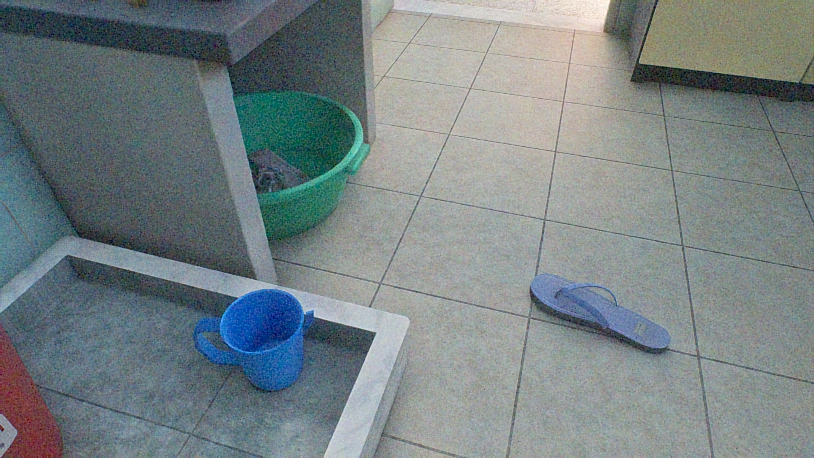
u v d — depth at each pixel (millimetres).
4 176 855
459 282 1042
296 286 1031
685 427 814
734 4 1484
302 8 779
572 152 1402
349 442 687
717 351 921
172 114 731
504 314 981
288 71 1326
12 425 609
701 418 825
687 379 878
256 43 679
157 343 884
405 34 2023
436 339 937
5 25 707
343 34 1215
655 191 1273
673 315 982
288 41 1270
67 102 778
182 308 941
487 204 1230
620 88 1688
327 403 802
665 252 1111
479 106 1591
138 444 751
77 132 816
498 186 1284
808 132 1489
